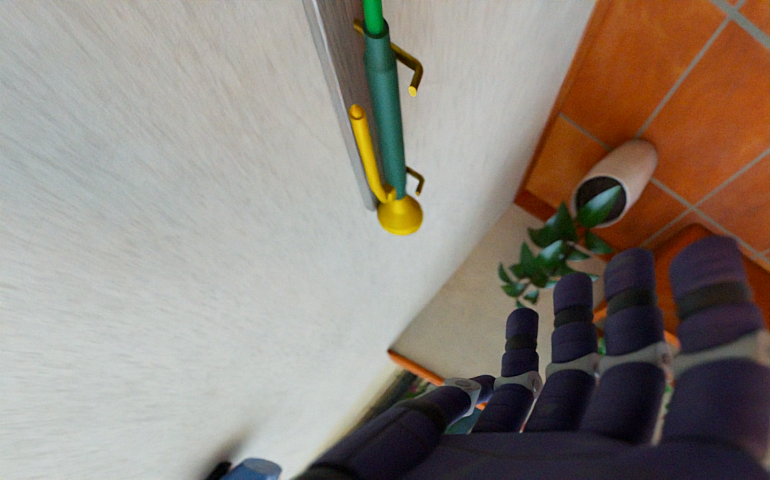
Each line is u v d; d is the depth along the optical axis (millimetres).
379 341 970
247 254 325
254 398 563
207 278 307
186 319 321
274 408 669
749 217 821
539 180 1032
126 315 267
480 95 469
